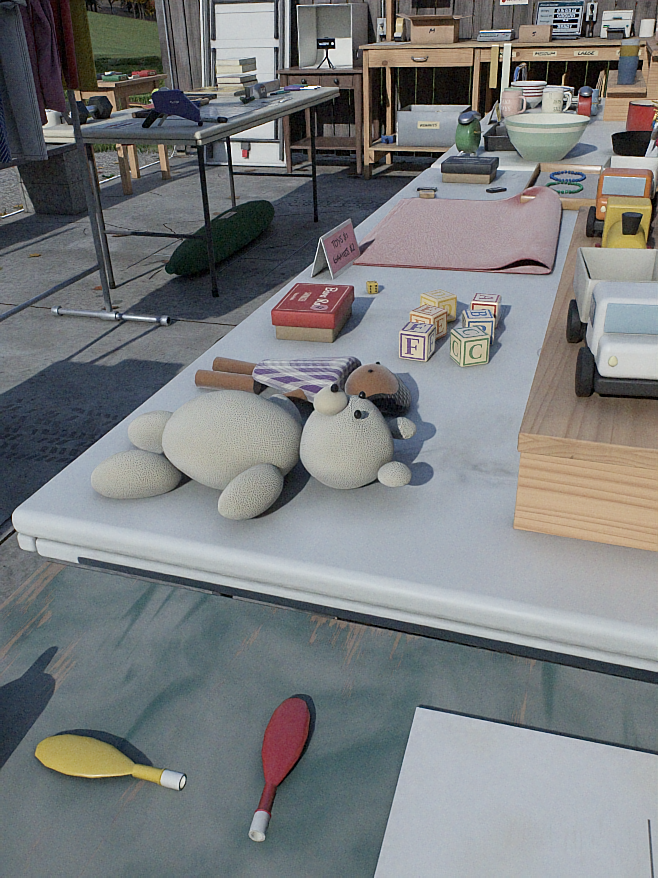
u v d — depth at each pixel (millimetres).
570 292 900
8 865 457
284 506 747
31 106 2430
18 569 1865
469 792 486
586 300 682
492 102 6035
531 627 614
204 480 745
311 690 567
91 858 460
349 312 1185
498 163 2087
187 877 448
